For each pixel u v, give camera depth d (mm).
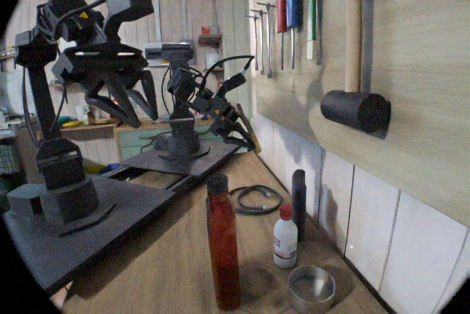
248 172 864
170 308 337
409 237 298
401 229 312
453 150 218
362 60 344
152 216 586
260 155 1055
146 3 281
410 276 293
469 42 188
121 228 472
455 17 198
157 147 1033
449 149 222
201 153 929
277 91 717
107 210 525
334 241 496
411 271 292
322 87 464
